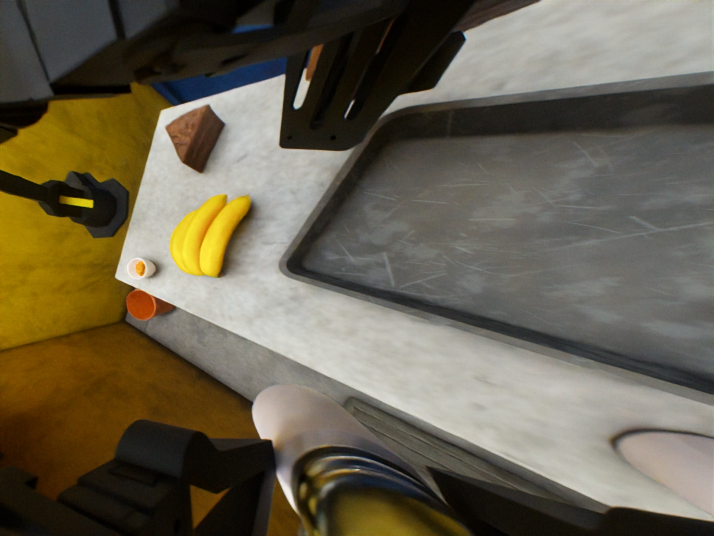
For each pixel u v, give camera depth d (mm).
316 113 128
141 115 1165
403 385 251
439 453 697
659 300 160
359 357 275
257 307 355
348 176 243
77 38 57
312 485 65
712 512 131
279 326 335
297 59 111
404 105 240
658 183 159
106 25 51
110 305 1699
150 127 1232
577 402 184
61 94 83
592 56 173
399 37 93
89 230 666
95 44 55
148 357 1441
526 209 193
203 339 1391
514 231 198
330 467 67
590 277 176
